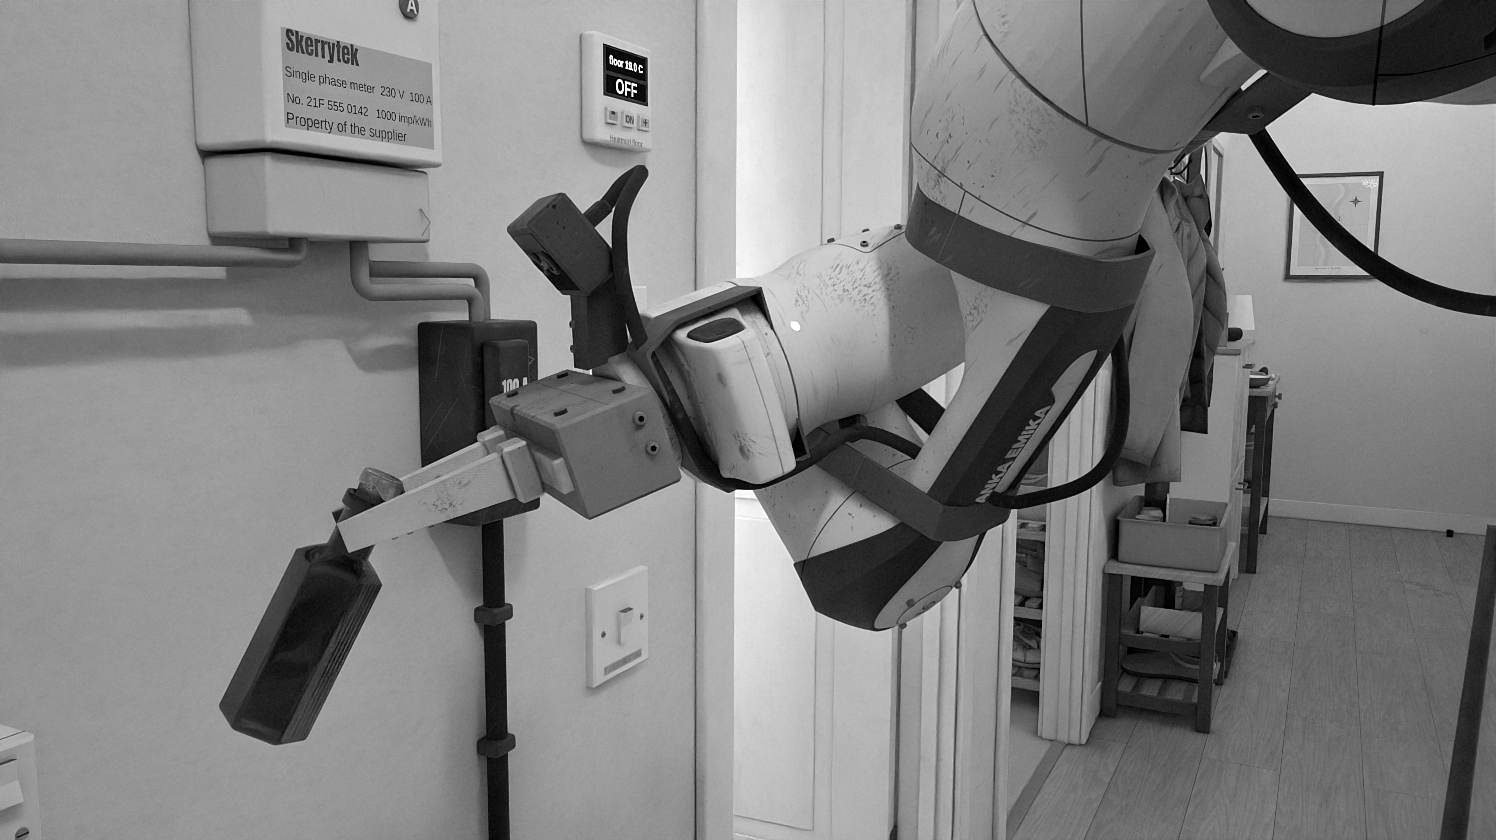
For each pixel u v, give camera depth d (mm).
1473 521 5769
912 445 565
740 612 2085
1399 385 5861
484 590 828
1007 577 2214
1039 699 3154
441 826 814
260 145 585
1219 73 417
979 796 2178
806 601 2031
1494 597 1566
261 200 593
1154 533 3236
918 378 568
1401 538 5673
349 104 624
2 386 526
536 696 905
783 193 1964
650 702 1063
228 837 652
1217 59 412
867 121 1891
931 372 572
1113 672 3293
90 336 562
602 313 517
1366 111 5799
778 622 2057
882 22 1864
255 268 645
